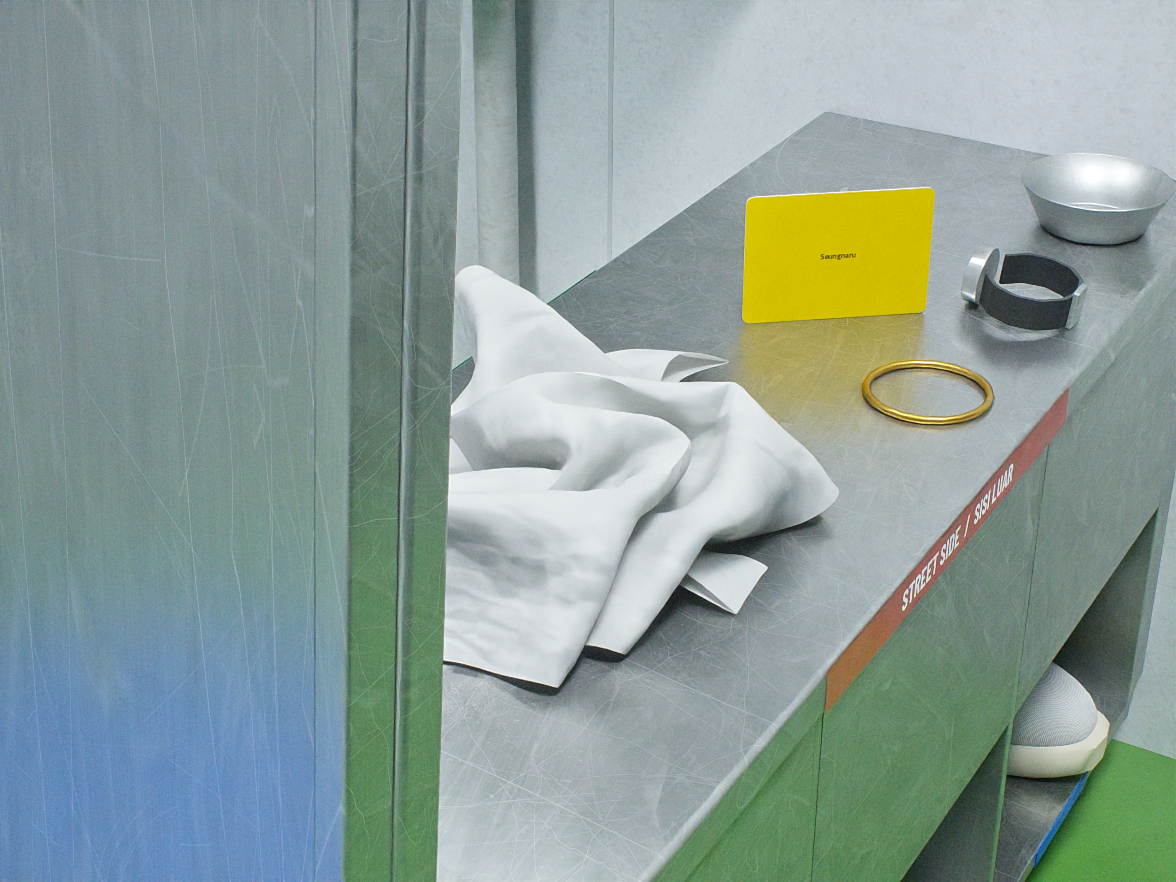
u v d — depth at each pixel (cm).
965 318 115.1
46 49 55.2
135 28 53.3
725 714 83.0
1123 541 131.6
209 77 52.6
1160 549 144.8
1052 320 112.9
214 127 53.1
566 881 74.2
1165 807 148.3
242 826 61.5
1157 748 153.6
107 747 63.5
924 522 96.0
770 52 145.5
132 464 58.8
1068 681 139.1
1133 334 117.9
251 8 51.2
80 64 54.7
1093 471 119.6
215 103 52.8
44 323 58.7
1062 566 118.9
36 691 64.4
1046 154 137.2
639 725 82.3
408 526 54.4
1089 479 119.3
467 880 74.2
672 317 115.1
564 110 156.8
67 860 66.5
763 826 85.0
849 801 94.5
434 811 59.6
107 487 59.6
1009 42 136.0
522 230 163.8
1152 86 132.3
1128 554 141.3
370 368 51.1
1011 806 136.6
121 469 59.1
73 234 57.0
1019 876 130.6
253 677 59.1
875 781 97.3
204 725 60.9
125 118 54.6
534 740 81.4
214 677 60.0
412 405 53.0
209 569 58.6
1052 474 111.6
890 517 96.3
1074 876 141.8
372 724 55.6
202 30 52.2
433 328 52.8
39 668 64.0
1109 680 146.5
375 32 47.7
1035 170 127.8
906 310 115.5
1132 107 133.6
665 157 153.8
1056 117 136.6
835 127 141.4
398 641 55.8
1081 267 121.1
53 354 59.0
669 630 88.1
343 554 52.5
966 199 130.2
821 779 90.1
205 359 56.0
